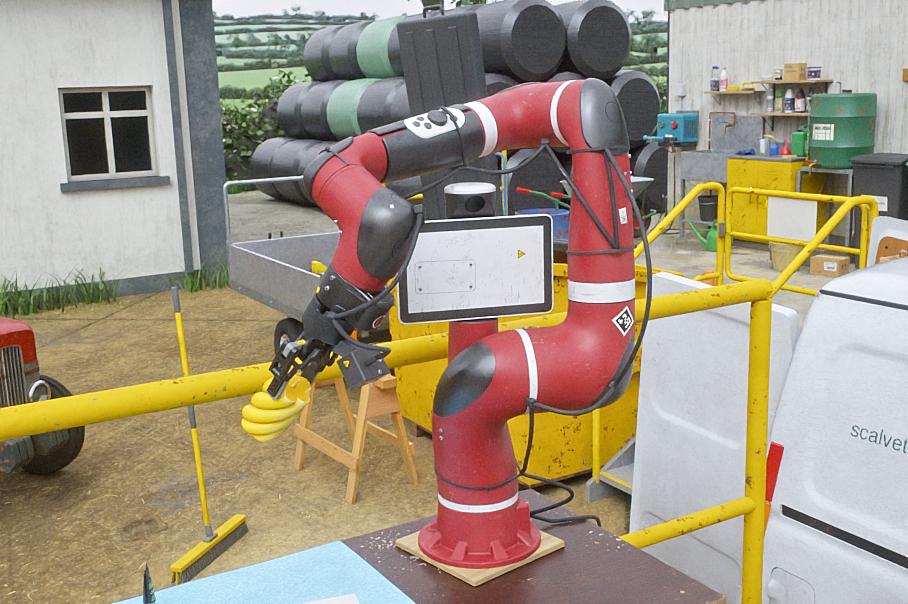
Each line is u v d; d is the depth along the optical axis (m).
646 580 1.610
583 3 15.572
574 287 1.592
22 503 5.637
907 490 2.435
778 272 8.317
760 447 2.376
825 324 2.683
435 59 5.110
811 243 4.557
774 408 2.889
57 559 4.940
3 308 10.495
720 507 2.363
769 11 9.529
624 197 1.565
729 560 3.125
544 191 15.629
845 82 8.916
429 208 5.597
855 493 2.555
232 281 8.492
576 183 1.560
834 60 8.984
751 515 2.415
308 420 5.986
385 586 1.609
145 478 5.949
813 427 2.668
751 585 2.449
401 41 5.373
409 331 6.330
